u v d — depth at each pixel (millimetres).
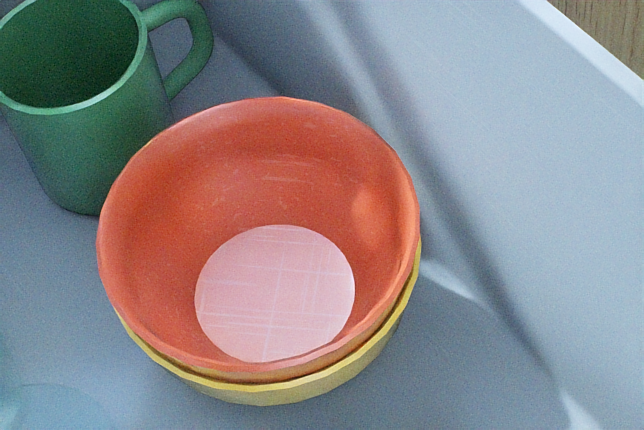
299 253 561
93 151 560
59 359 570
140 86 552
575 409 531
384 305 473
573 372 516
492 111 441
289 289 551
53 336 577
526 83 407
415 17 450
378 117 539
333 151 543
